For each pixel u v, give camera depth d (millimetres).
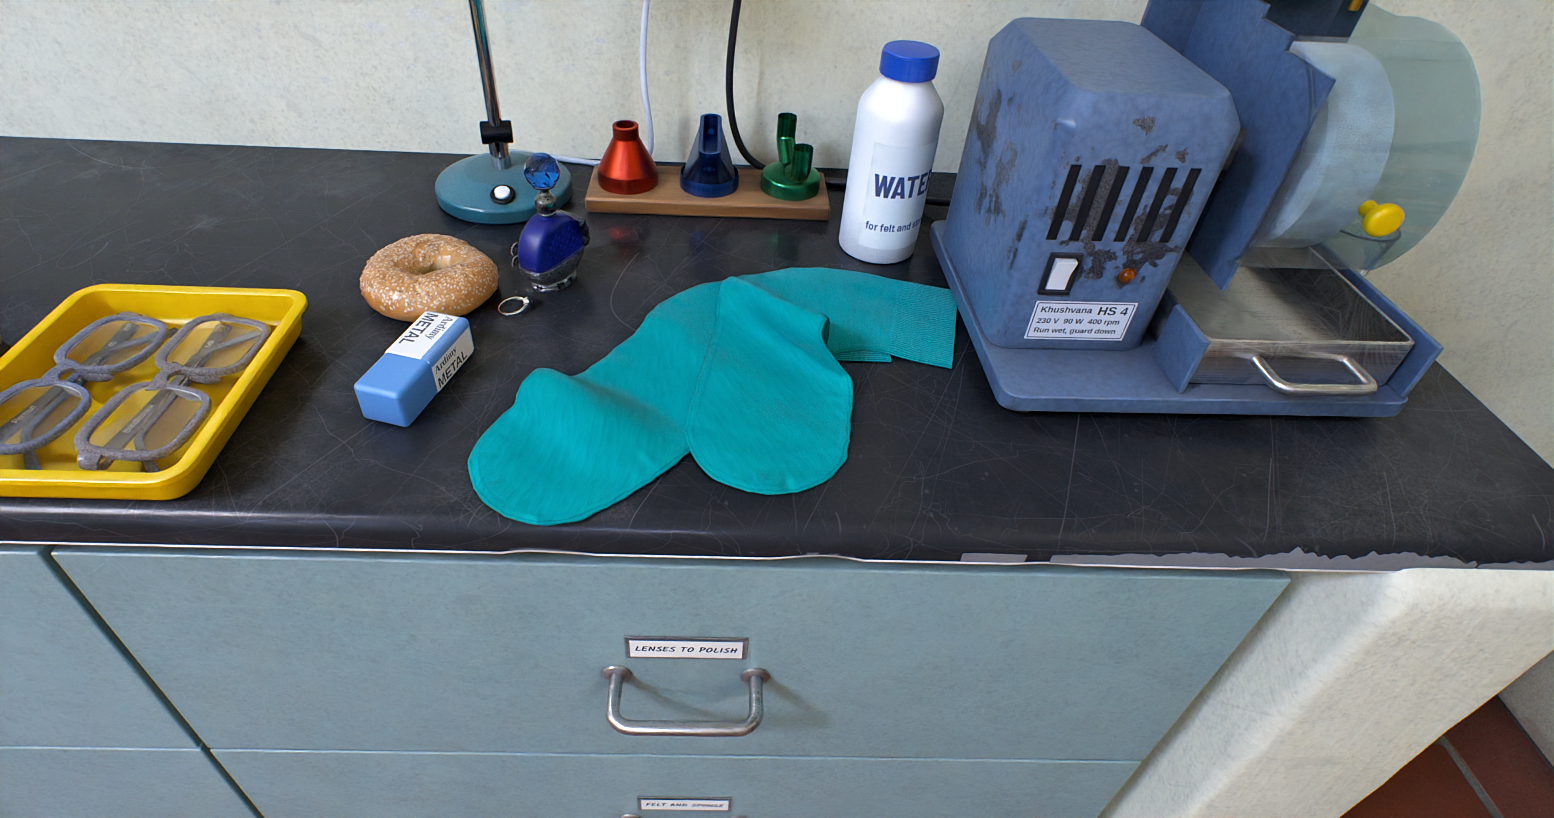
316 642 491
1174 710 554
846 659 508
